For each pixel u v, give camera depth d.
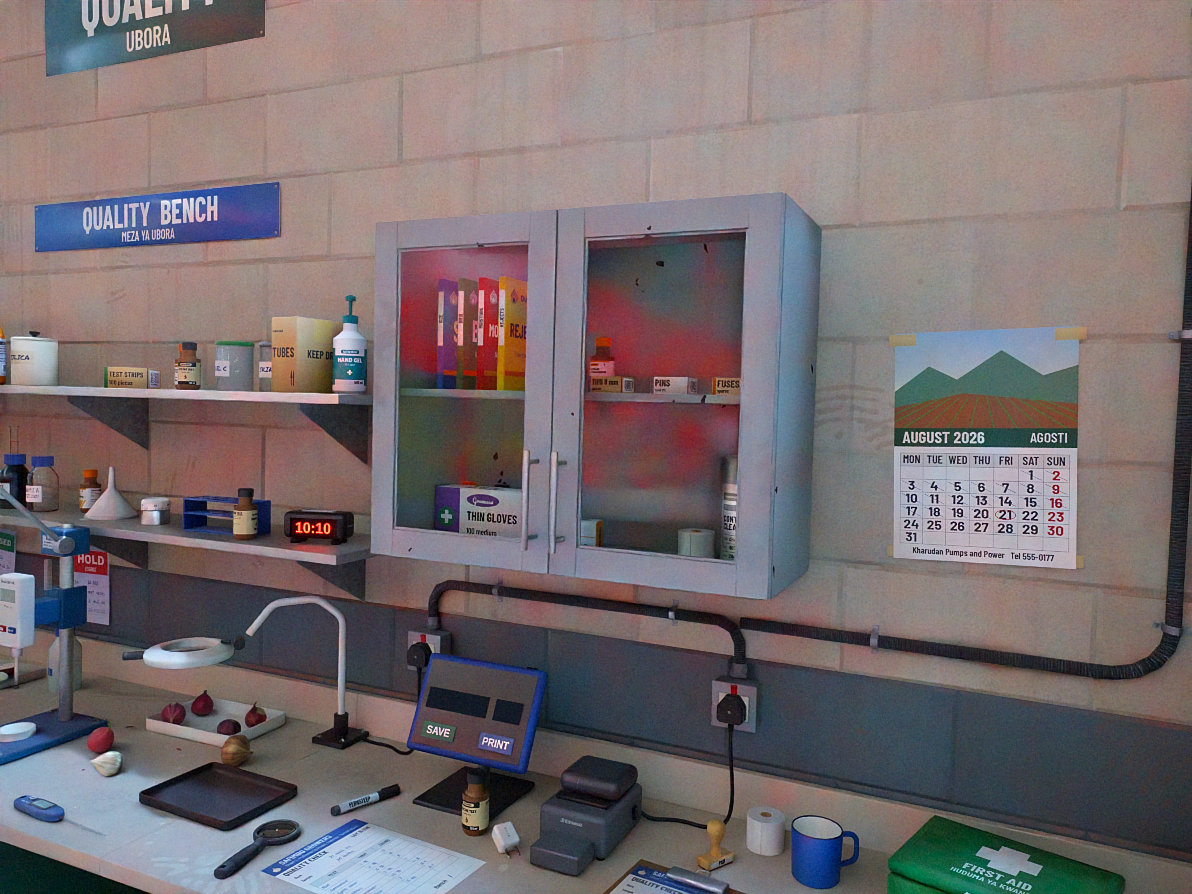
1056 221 1.434
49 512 2.257
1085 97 1.412
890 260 1.543
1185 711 1.381
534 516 1.507
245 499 1.906
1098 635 1.430
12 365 2.237
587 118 1.776
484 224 1.531
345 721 1.984
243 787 1.738
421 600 1.984
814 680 1.620
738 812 1.664
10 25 2.512
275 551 1.814
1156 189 1.377
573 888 1.412
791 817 1.622
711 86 1.667
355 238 2.032
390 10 1.970
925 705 1.540
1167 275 1.374
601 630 1.798
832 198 1.580
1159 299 1.379
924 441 1.523
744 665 1.653
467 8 1.887
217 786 1.740
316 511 1.890
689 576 1.393
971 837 1.413
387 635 2.027
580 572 1.473
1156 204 1.378
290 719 2.115
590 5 1.766
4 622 1.916
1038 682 1.465
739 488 1.354
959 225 1.496
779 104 1.614
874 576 1.569
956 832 1.428
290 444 2.133
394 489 1.635
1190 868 1.367
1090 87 1.413
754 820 1.540
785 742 1.646
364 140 2.011
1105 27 1.399
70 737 1.956
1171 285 1.372
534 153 1.829
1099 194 1.409
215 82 2.197
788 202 1.344
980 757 1.506
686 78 1.688
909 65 1.521
